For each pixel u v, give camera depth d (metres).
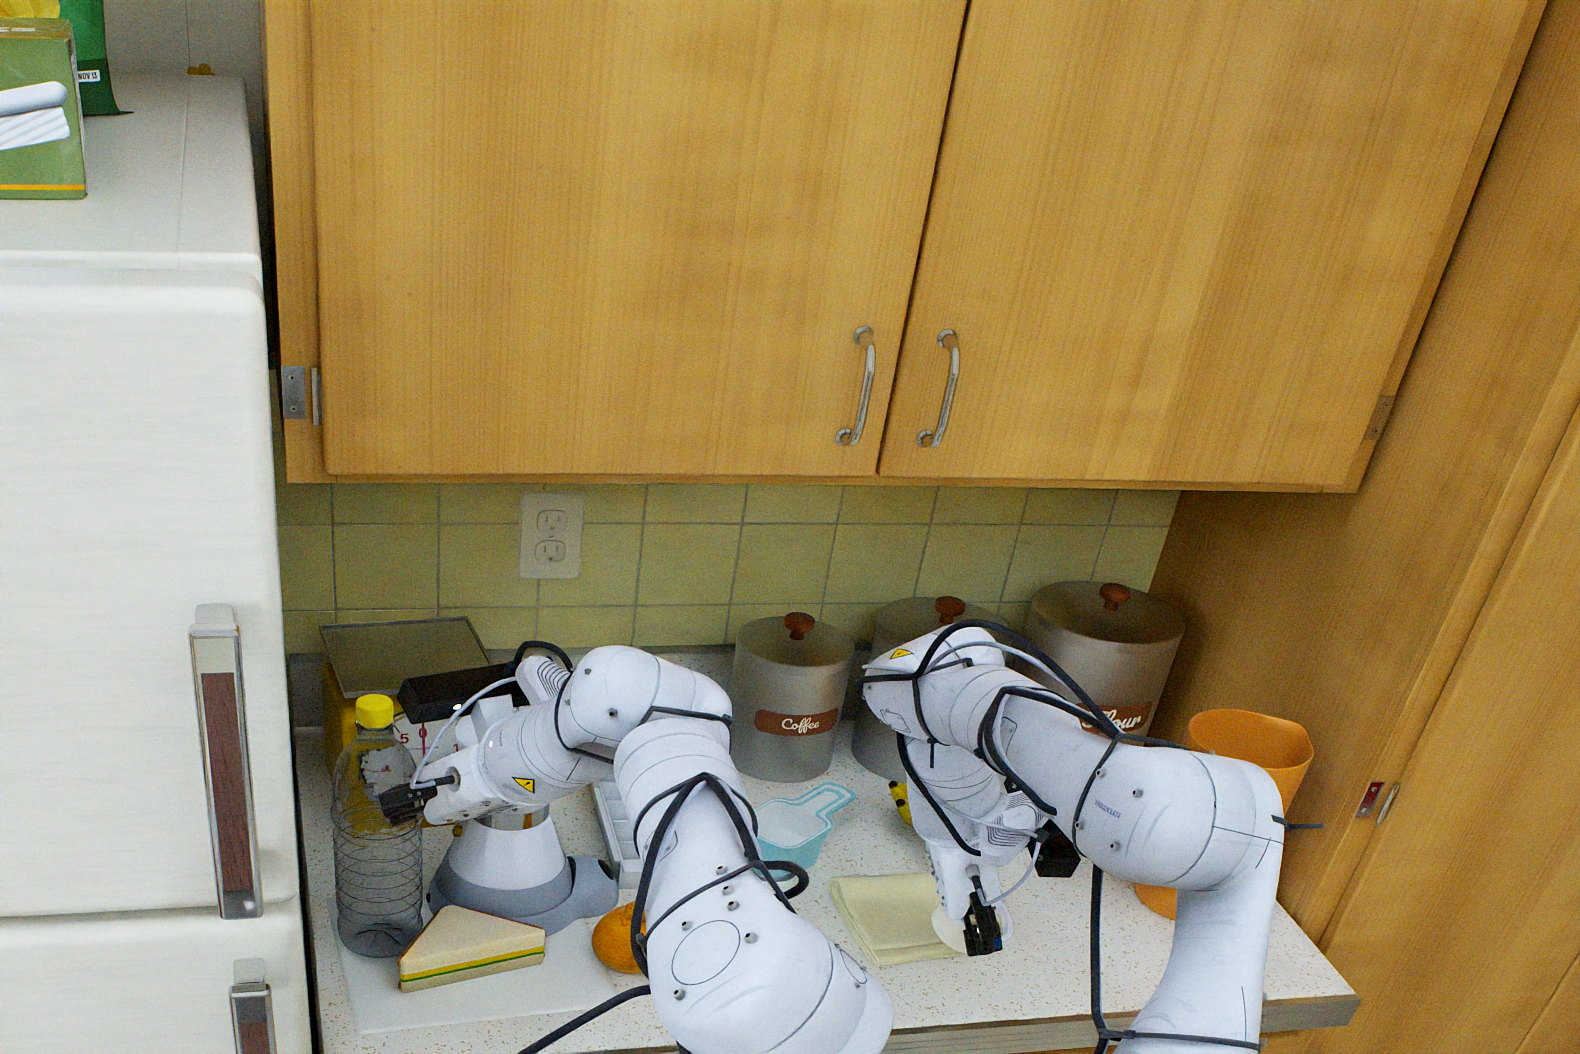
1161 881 0.969
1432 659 1.511
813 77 1.184
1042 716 1.066
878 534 1.854
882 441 1.418
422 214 1.196
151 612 0.977
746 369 1.336
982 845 1.325
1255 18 1.215
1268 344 1.417
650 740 0.964
